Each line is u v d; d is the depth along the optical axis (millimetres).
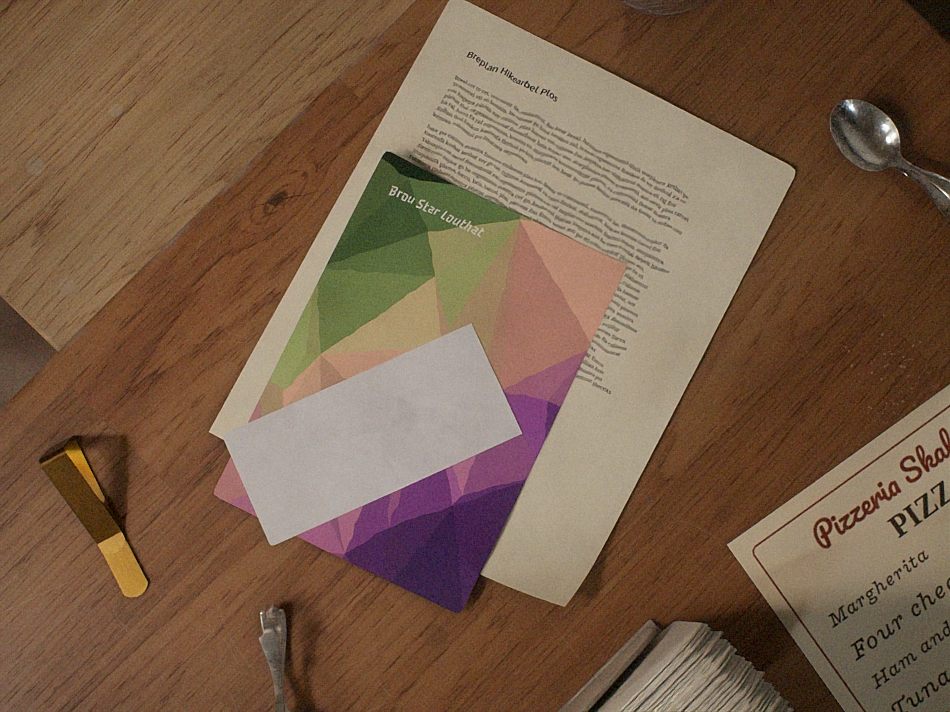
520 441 1042
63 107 1375
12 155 1370
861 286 1057
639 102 1069
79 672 1027
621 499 1038
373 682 1027
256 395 1046
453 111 1070
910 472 1041
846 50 1076
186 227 1062
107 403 1048
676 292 1054
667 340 1050
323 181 1065
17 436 1045
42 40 1382
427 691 1026
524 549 1032
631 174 1064
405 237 1058
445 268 1056
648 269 1056
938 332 1053
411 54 1075
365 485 1038
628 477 1039
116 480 1042
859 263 1058
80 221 1363
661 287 1055
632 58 1075
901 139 1068
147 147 1370
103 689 1026
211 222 1062
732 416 1047
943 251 1059
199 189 1366
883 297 1056
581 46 1076
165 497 1041
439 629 1031
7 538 1038
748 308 1055
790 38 1077
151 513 1039
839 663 1026
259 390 1046
